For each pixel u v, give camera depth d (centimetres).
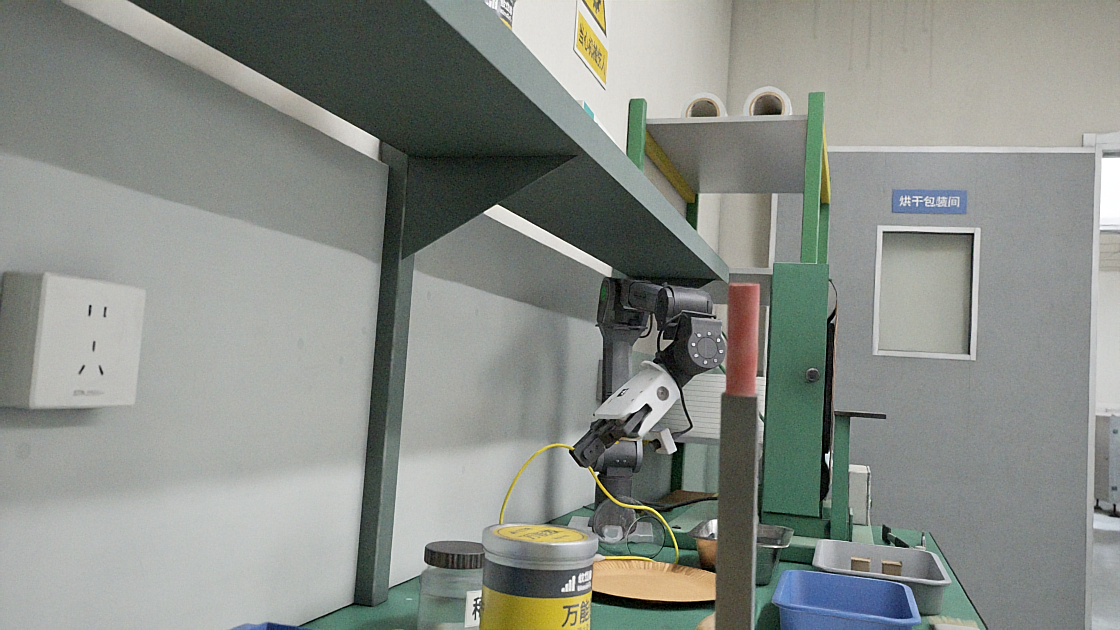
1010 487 324.9
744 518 53.5
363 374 101.0
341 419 97.1
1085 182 328.0
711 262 178.3
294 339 88.3
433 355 117.8
